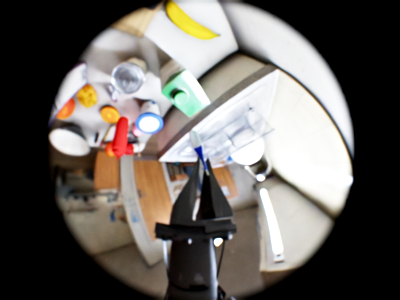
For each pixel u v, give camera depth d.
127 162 1.408
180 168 2.644
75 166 0.737
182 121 0.304
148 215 1.205
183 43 0.121
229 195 2.317
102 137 0.255
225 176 2.478
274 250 0.105
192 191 0.075
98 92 0.116
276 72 0.119
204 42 0.128
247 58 0.160
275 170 0.709
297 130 0.177
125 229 1.342
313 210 0.117
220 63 0.223
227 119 0.290
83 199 0.752
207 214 0.078
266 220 0.284
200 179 3.016
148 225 1.079
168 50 0.128
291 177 0.352
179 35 0.096
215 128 0.319
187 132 0.281
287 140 0.275
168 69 0.122
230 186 2.342
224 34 0.106
